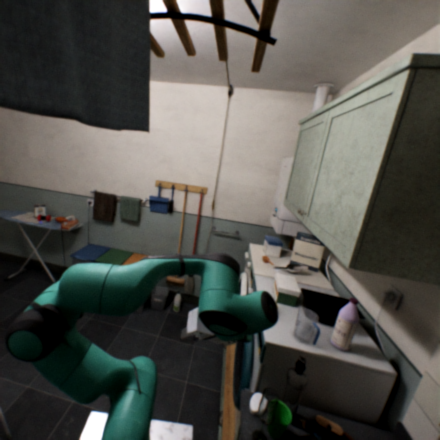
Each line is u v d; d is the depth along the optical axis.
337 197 1.051
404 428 0.902
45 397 1.743
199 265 0.575
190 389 1.933
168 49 1.691
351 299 0.978
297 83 2.064
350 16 1.090
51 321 0.464
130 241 3.029
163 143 2.673
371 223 0.810
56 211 3.156
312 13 1.102
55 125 2.890
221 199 2.678
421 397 0.856
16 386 1.794
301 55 1.533
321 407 1.020
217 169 2.615
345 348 0.996
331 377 0.980
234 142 2.518
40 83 0.182
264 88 2.319
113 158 2.832
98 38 0.244
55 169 3.022
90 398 0.536
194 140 2.597
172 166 2.709
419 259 0.804
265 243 2.002
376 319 1.096
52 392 1.783
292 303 1.269
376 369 0.935
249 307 0.500
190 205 2.766
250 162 2.529
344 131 1.090
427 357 0.865
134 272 0.519
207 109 2.501
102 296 0.481
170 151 2.676
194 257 0.582
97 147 2.842
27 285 2.995
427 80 0.697
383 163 0.766
